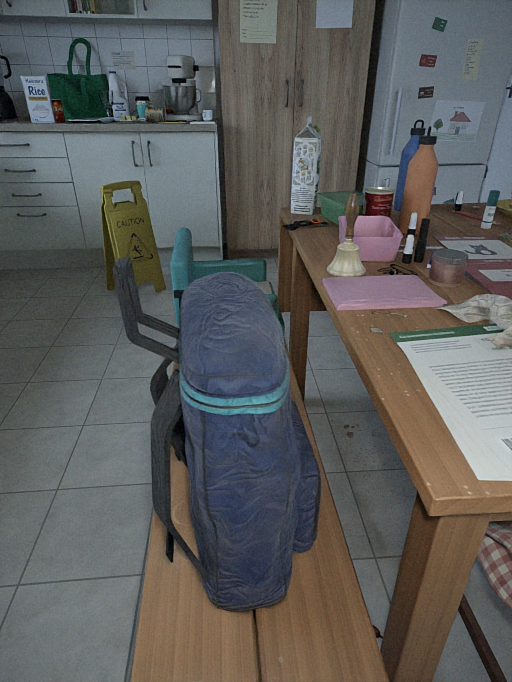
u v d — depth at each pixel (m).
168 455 0.545
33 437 1.613
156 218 2.942
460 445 0.488
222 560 0.566
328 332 2.297
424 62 2.517
